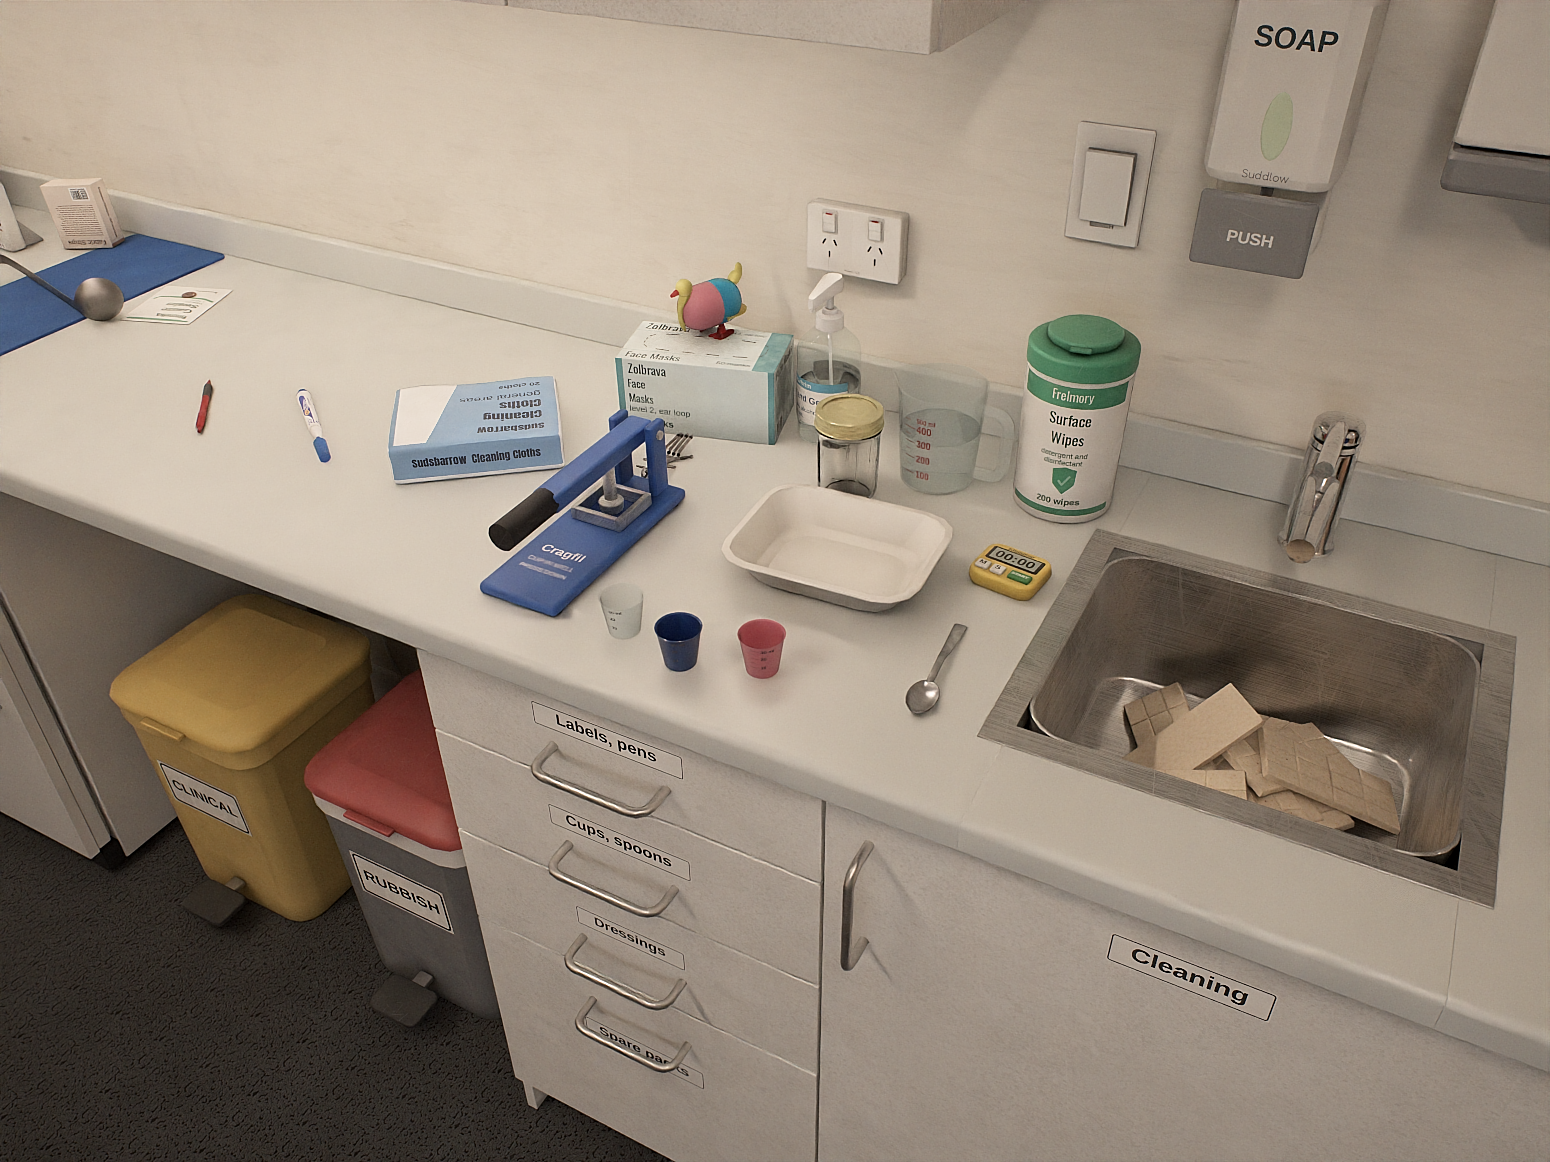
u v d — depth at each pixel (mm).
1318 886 906
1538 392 1159
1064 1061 1087
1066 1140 1148
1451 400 1200
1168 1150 1084
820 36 970
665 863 1219
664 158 1476
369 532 1294
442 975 1836
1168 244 1249
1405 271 1158
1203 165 1193
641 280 1589
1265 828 949
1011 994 1073
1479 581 1204
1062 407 1213
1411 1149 943
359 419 1491
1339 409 1255
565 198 1577
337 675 1859
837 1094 1297
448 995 1867
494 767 1275
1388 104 1093
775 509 1270
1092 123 1214
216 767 1805
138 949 1967
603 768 1183
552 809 1264
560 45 1461
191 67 1768
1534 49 929
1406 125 1095
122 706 1819
